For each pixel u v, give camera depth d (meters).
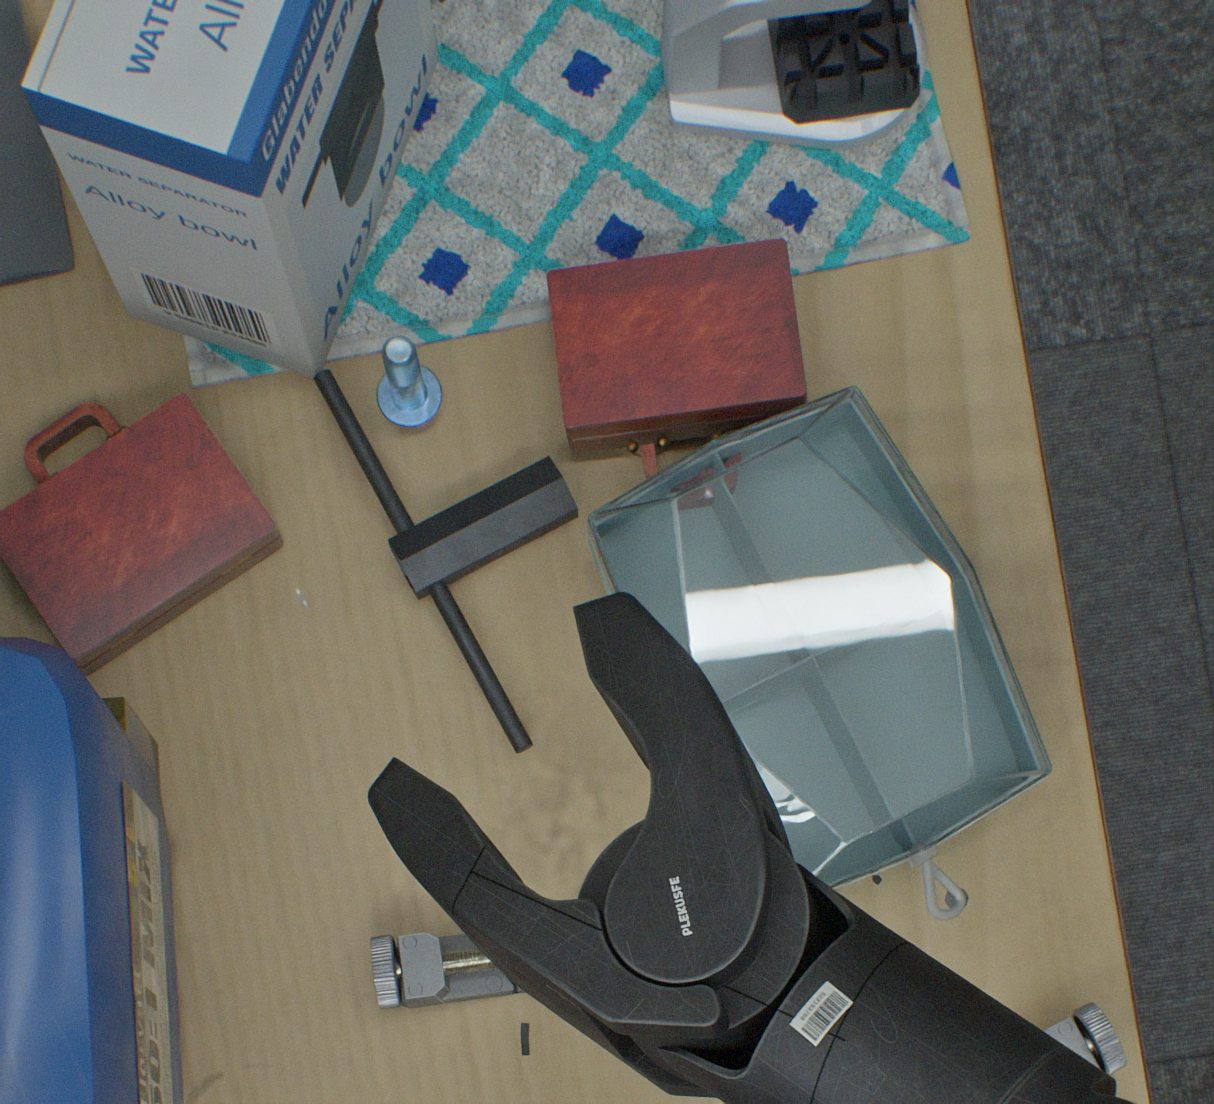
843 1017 0.911
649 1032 0.922
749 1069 0.923
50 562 1.403
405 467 1.440
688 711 0.938
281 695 1.426
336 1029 1.405
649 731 0.939
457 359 1.447
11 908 1.195
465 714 1.425
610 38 1.463
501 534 1.412
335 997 1.407
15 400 1.445
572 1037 1.405
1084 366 2.379
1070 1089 0.900
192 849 1.416
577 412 1.402
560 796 1.419
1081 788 1.420
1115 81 2.410
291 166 1.258
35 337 1.449
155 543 1.404
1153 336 2.382
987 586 1.433
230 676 1.427
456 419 1.443
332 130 1.305
